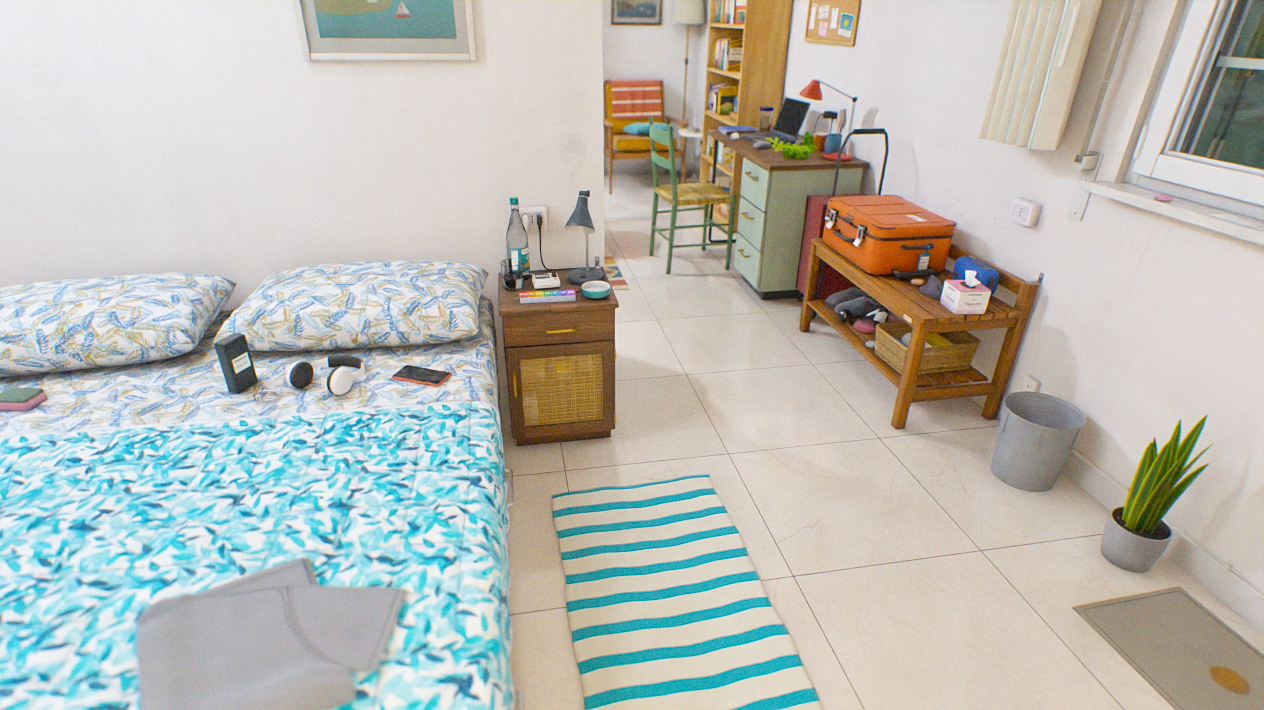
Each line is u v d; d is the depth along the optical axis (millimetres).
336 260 2344
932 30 2875
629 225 4989
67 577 1186
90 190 2108
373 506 1383
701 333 3333
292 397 1767
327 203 2251
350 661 1046
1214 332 1810
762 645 1690
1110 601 1829
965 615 1787
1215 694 1581
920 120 3004
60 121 2008
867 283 2701
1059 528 2090
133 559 1234
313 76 2071
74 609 1121
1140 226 1998
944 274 2743
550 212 2400
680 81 6275
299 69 2056
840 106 3698
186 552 1248
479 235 2393
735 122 4608
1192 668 1643
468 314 1979
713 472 2333
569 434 2479
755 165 3528
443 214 2336
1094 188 2058
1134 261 2026
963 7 2675
